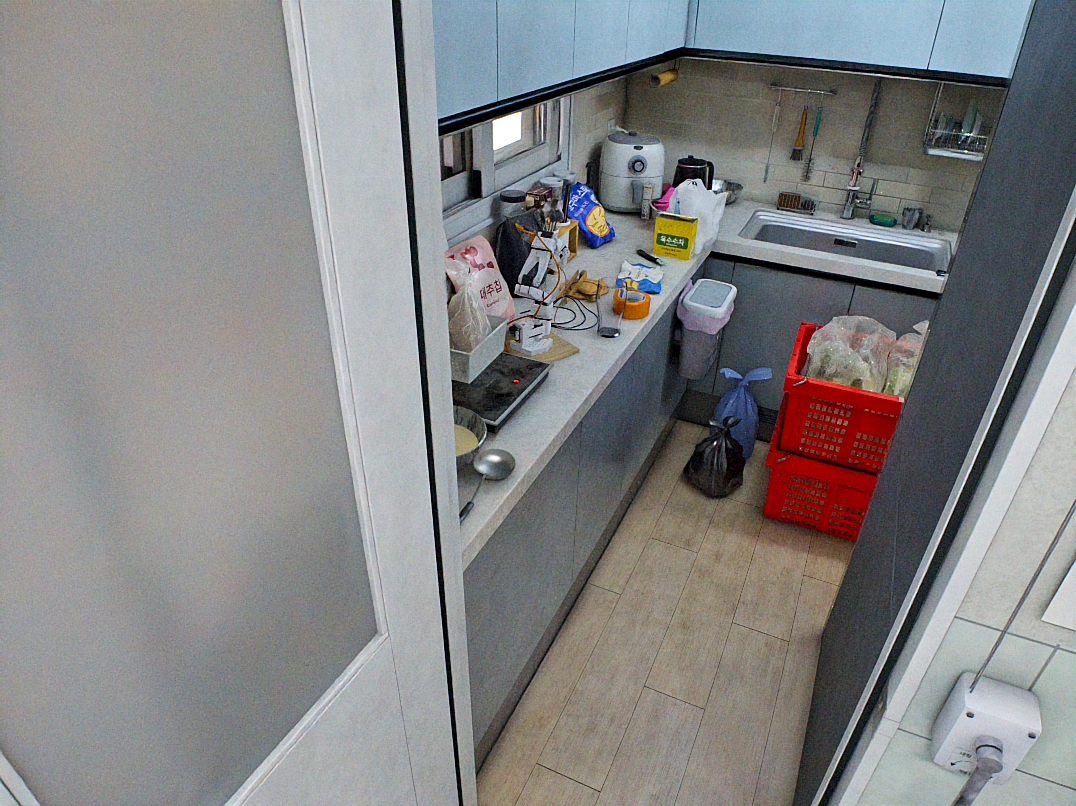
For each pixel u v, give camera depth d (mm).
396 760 1073
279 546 727
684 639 2159
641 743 1863
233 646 702
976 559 673
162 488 575
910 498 1259
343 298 691
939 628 729
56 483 489
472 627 1437
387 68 658
